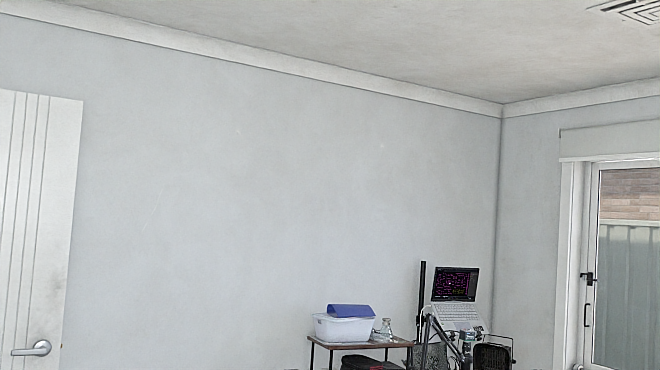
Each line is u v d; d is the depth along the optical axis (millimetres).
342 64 3074
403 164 3416
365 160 3278
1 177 2250
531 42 2519
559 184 3417
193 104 2775
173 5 2365
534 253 3525
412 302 3435
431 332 3506
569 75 2989
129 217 2616
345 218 3204
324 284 3130
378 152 3325
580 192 3365
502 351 3436
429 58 2859
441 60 2879
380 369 2993
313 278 3096
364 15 2331
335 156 3177
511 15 2224
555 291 3376
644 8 2024
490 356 3478
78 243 2506
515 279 3629
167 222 2703
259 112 2950
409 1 2155
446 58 2839
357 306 3022
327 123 3154
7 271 2256
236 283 2873
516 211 3669
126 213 2610
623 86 3076
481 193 3736
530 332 3499
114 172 2586
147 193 2659
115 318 2579
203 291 2787
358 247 3245
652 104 2985
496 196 3804
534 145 3596
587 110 3302
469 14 2243
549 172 3484
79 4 2429
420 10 2237
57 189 2350
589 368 3258
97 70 2556
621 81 3035
